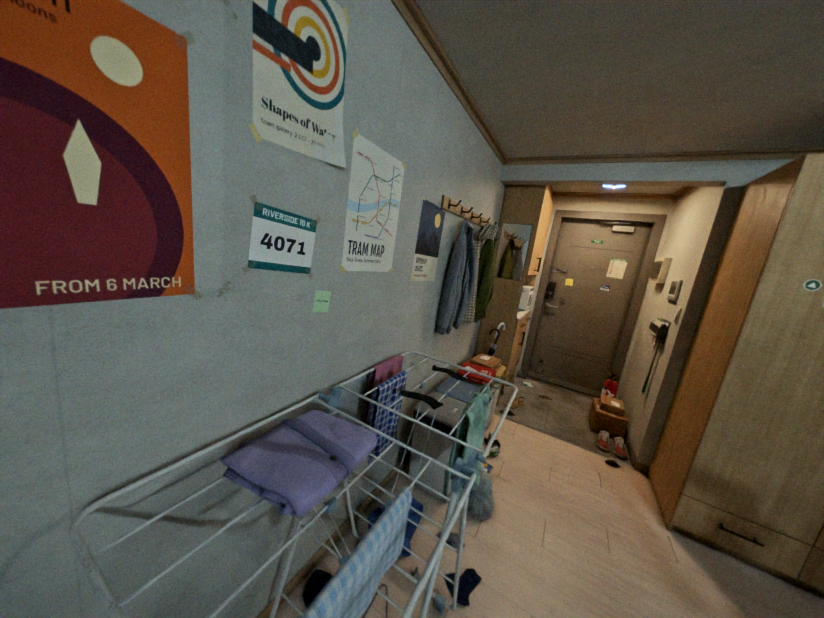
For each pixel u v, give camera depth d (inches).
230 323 29.53
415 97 48.59
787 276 55.00
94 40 18.23
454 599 44.27
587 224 132.36
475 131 73.44
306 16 29.60
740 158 71.81
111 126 19.62
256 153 28.23
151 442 25.65
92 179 19.38
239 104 26.06
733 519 62.20
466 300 79.87
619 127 67.88
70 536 19.20
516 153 92.53
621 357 126.88
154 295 23.59
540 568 56.10
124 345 22.65
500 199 106.59
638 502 76.06
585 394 139.49
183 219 24.21
